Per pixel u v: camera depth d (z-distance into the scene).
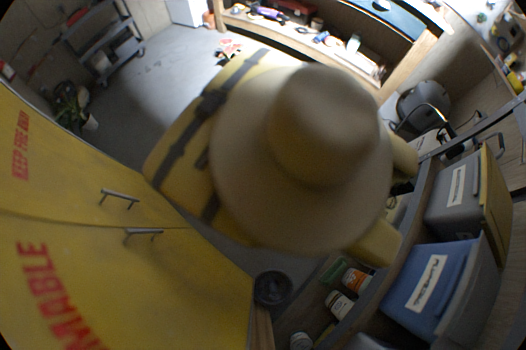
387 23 0.554
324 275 0.722
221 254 0.794
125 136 1.059
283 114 0.199
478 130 0.248
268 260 0.881
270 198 0.269
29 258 0.062
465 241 0.204
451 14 0.349
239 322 0.347
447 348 0.095
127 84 1.213
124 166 0.698
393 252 0.269
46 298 0.055
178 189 0.292
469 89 0.638
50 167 0.197
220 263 0.671
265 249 0.897
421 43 0.500
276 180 0.271
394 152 0.326
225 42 1.025
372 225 0.276
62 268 0.109
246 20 1.119
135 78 1.232
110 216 0.317
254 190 0.273
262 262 0.877
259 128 0.295
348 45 0.988
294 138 0.197
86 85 1.148
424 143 0.702
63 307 0.069
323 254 0.257
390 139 0.334
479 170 0.232
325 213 0.270
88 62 0.994
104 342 0.082
